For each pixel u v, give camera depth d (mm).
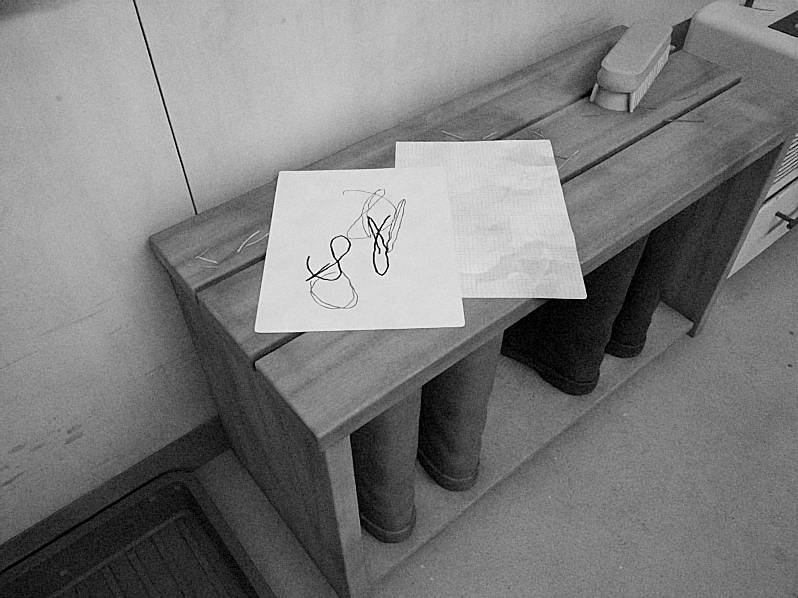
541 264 752
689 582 1003
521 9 1011
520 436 1133
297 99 842
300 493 847
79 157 705
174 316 916
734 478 1119
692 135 927
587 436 1177
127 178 754
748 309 1381
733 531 1056
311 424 611
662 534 1054
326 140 911
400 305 711
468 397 875
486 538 1052
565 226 795
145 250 825
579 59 1082
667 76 1041
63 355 835
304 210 823
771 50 1092
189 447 1093
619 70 938
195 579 1008
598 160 900
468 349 694
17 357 795
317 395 633
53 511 981
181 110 749
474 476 1044
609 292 993
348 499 737
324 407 624
